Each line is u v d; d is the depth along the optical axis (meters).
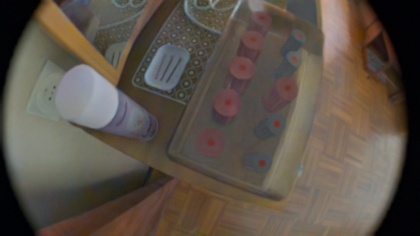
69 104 0.119
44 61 0.175
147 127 0.265
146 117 0.257
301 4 0.367
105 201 0.535
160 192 0.593
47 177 0.240
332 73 1.121
